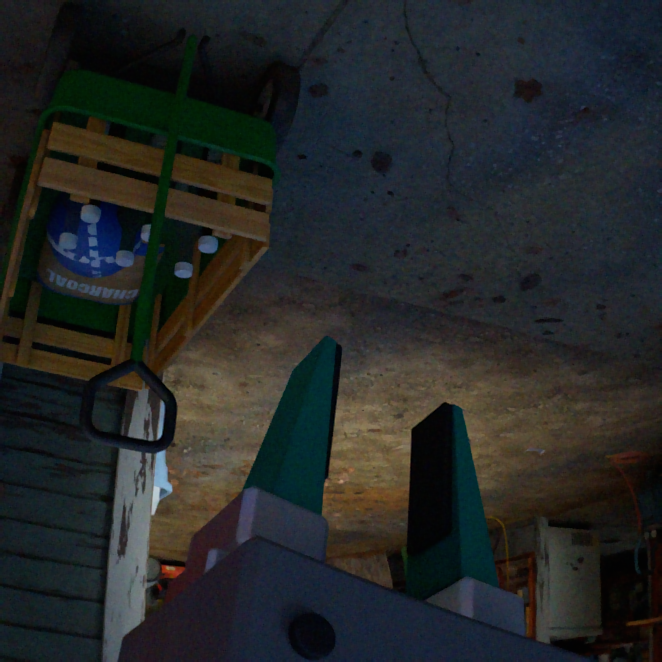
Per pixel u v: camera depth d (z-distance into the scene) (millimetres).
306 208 2142
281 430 148
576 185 1993
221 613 98
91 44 1583
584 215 2115
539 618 5272
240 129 1418
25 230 1603
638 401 3411
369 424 3740
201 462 4474
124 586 1894
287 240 2293
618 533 6340
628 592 7827
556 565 5649
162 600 8416
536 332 2793
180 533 6617
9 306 1973
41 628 1787
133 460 2032
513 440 3920
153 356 1984
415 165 1954
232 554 105
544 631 5249
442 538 151
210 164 1363
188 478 4829
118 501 1973
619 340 2835
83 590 1870
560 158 1896
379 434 3878
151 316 2127
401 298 2593
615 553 7339
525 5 1457
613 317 2667
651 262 2322
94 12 1498
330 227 2224
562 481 4687
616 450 4105
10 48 1579
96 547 1925
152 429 2087
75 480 1969
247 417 3727
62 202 1529
